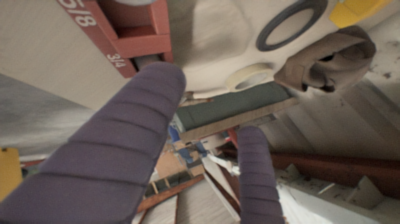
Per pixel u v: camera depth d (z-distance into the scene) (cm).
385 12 23.5
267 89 53.1
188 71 20.5
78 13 8.3
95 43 10.6
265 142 7.4
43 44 9.8
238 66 24.8
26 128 147.5
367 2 14.4
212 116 45.0
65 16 8.7
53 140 212.2
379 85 34.7
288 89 58.9
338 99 43.9
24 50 9.8
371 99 39.5
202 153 73.1
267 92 52.5
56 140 216.9
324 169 37.4
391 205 25.6
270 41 20.0
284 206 110.9
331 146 53.6
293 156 67.1
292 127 68.4
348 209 21.8
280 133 76.4
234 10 12.6
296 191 31.9
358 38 22.4
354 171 30.7
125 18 9.5
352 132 45.0
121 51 10.6
